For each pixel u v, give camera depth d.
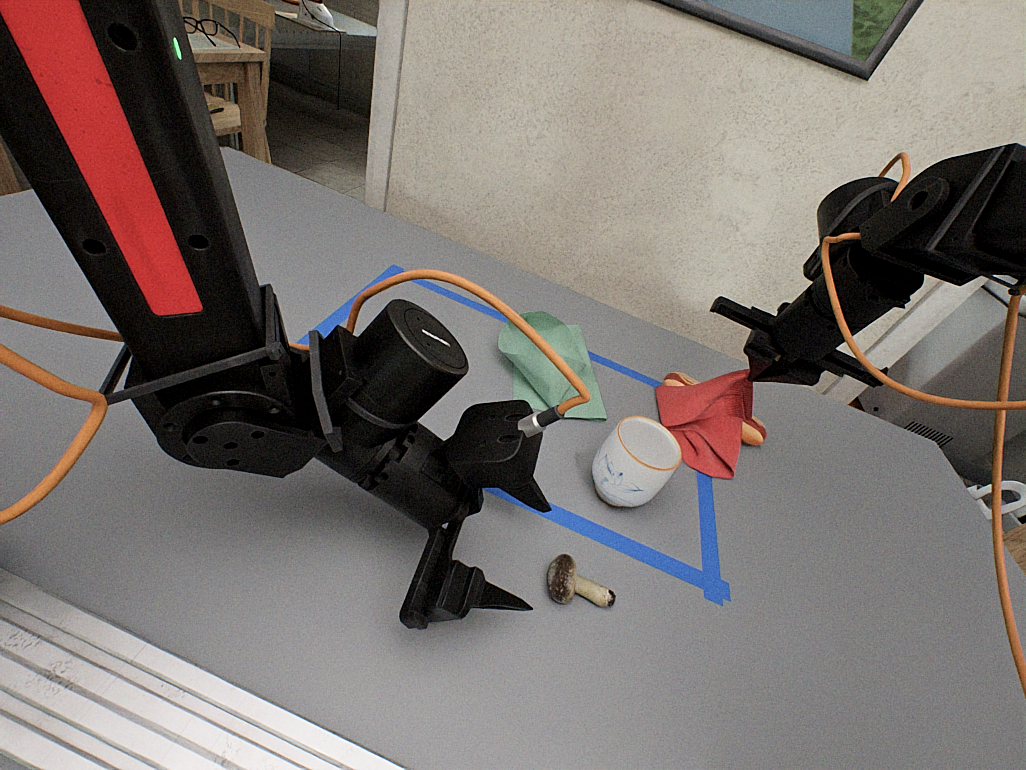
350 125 3.666
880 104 0.653
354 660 0.302
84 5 0.112
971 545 0.578
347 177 2.896
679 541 0.452
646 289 0.918
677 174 0.785
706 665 0.367
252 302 0.193
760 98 0.692
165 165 0.140
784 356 0.439
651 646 0.366
